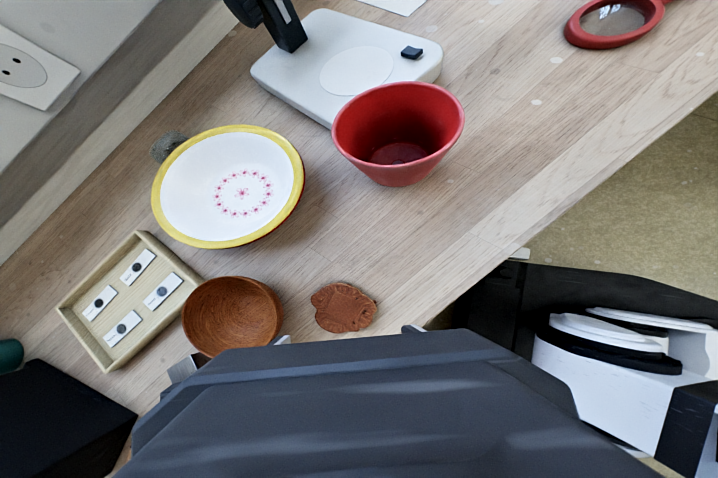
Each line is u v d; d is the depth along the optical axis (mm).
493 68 283
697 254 762
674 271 770
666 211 799
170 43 371
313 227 308
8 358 386
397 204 286
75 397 332
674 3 247
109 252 391
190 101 401
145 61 369
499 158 266
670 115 233
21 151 323
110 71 352
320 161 321
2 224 412
